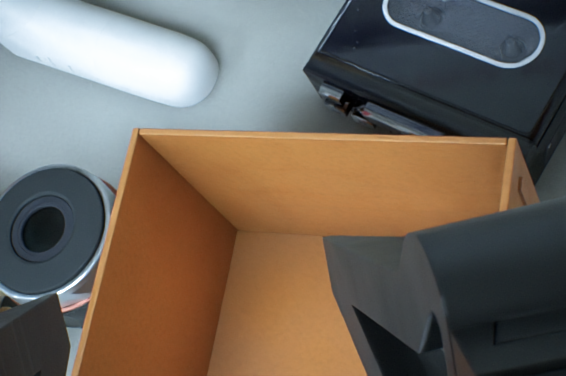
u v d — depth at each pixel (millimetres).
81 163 589
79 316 480
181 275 487
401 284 140
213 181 481
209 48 590
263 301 519
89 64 590
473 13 524
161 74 569
